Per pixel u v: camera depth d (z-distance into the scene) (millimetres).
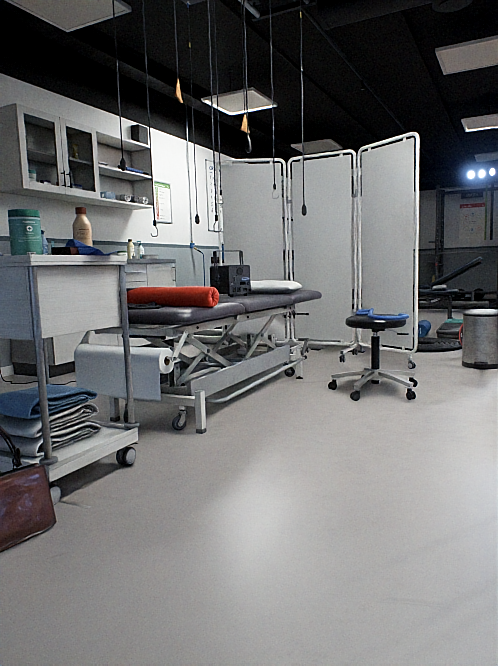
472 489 1757
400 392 3116
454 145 8734
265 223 4390
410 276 3735
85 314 1834
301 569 1323
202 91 5710
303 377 3627
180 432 2478
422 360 4122
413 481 1836
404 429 2417
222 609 1177
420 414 2649
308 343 4445
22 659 1043
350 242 4175
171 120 5846
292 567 1333
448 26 4414
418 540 1444
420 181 10662
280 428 2491
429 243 11007
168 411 2856
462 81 5767
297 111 6685
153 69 5046
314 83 5597
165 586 1270
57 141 4032
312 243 4323
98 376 2362
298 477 1903
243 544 1452
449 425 2455
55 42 4172
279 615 1151
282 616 1147
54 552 1441
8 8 3620
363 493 1752
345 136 8054
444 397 2968
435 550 1391
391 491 1761
